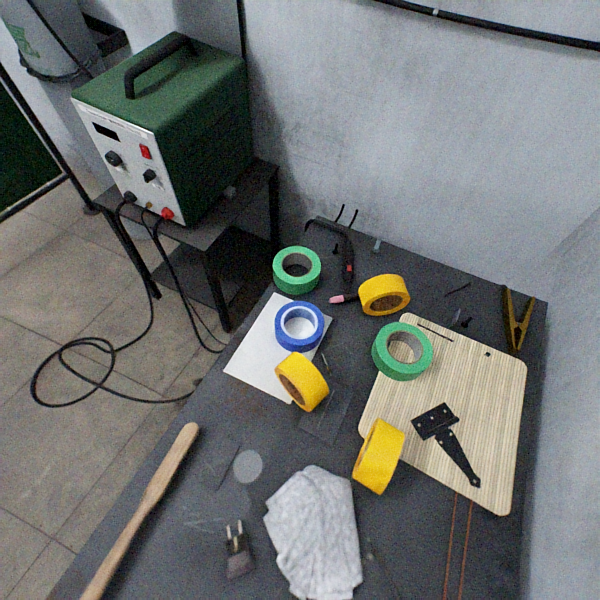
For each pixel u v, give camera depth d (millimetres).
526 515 786
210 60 1127
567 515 681
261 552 643
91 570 625
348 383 808
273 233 1754
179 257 1748
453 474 722
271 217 1667
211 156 1177
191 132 1051
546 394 891
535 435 865
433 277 988
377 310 894
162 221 1254
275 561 638
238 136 1271
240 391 784
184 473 698
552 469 764
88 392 1541
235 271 1724
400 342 868
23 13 1177
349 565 623
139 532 650
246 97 1232
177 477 694
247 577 626
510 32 876
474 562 659
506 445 759
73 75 1307
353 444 741
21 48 1272
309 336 815
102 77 1031
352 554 630
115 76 1040
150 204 1197
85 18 1405
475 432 768
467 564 656
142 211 1191
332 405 774
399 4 925
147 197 1185
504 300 948
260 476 633
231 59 1140
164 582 619
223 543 647
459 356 858
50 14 1196
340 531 630
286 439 737
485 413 790
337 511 633
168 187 1087
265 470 706
